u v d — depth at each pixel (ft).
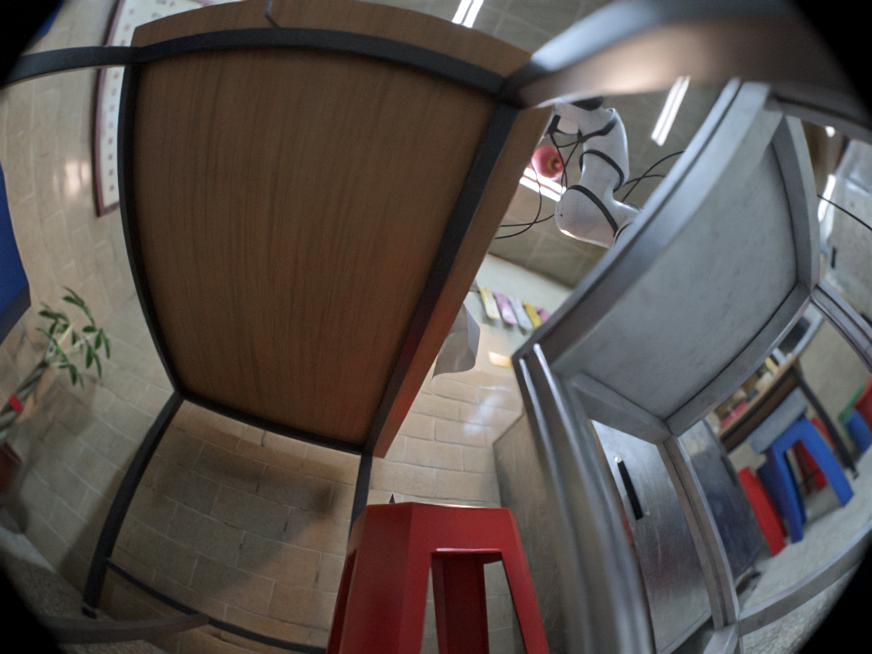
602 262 0.755
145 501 1.291
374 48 0.652
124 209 0.892
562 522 0.511
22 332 0.770
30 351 0.895
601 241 1.676
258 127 0.873
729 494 1.636
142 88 0.583
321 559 1.673
